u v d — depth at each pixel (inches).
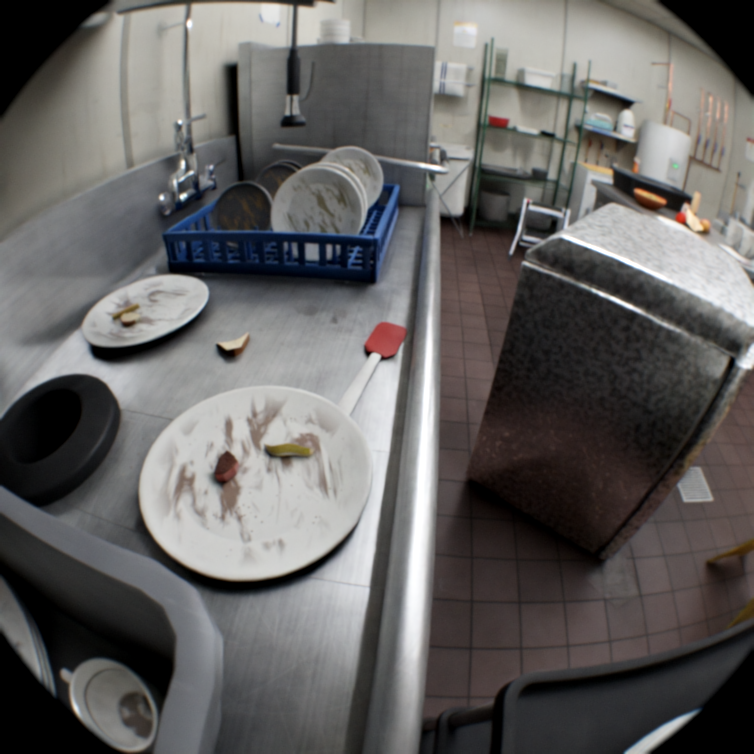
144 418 19.47
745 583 39.23
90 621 9.61
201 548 13.58
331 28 57.31
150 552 13.68
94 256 26.69
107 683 8.18
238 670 10.62
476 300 103.03
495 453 51.21
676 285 27.93
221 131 45.91
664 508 53.44
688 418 31.17
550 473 46.26
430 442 15.65
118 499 15.38
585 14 93.39
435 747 17.38
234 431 18.75
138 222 31.69
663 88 104.23
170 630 6.10
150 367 22.85
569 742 8.92
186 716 4.66
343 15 86.30
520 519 53.34
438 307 24.39
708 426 29.91
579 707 10.10
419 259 36.82
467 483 58.29
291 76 29.73
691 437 31.60
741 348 25.41
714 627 35.19
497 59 114.42
